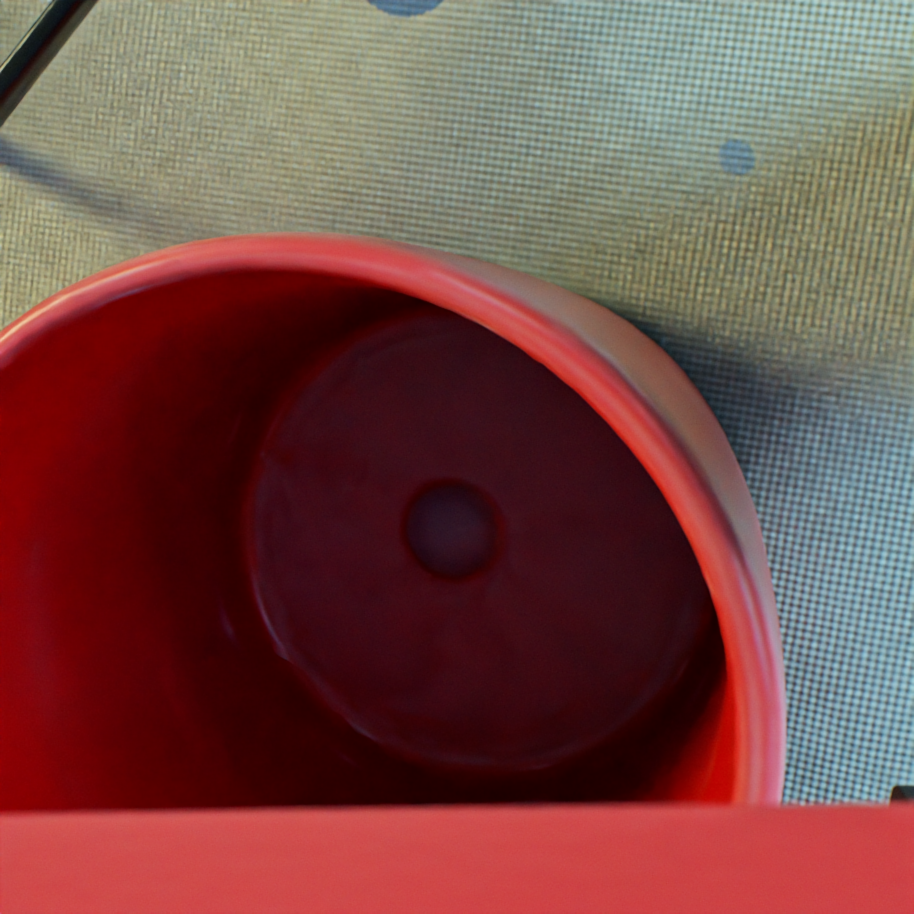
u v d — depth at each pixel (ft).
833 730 1.032
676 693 1.029
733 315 1.019
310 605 1.107
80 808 0.962
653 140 1.024
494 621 1.064
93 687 1.001
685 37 1.013
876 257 0.993
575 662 1.052
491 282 0.752
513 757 1.074
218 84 1.115
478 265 0.787
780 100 1.000
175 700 1.046
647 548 1.029
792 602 1.030
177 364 0.958
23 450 0.911
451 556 1.060
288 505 1.102
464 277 0.752
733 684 0.736
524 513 1.048
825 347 1.008
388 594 1.086
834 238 0.999
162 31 1.122
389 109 1.073
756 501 1.028
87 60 1.138
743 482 0.878
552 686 1.059
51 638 0.980
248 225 1.114
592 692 1.051
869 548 1.014
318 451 1.090
